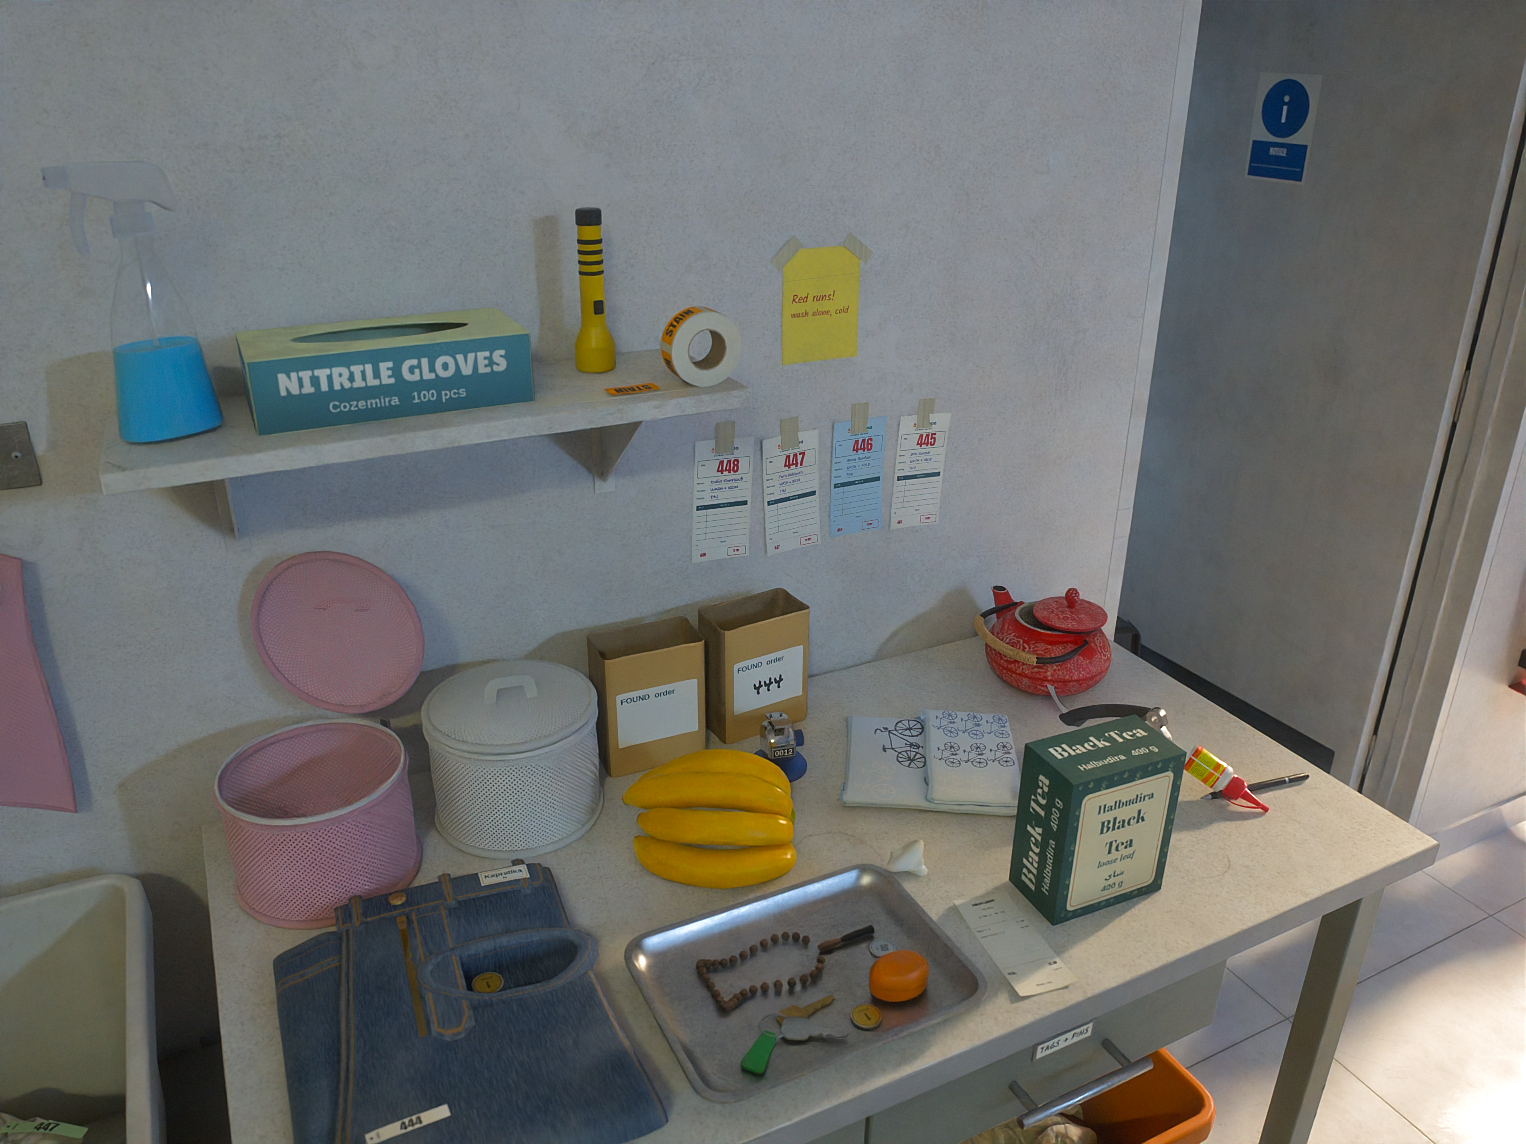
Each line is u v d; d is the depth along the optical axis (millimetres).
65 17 913
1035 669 1419
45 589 1066
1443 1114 1913
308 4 987
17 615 1036
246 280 1047
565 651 1343
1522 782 2603
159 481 901
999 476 1542
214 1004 1307
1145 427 2806
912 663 1542
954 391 1456
